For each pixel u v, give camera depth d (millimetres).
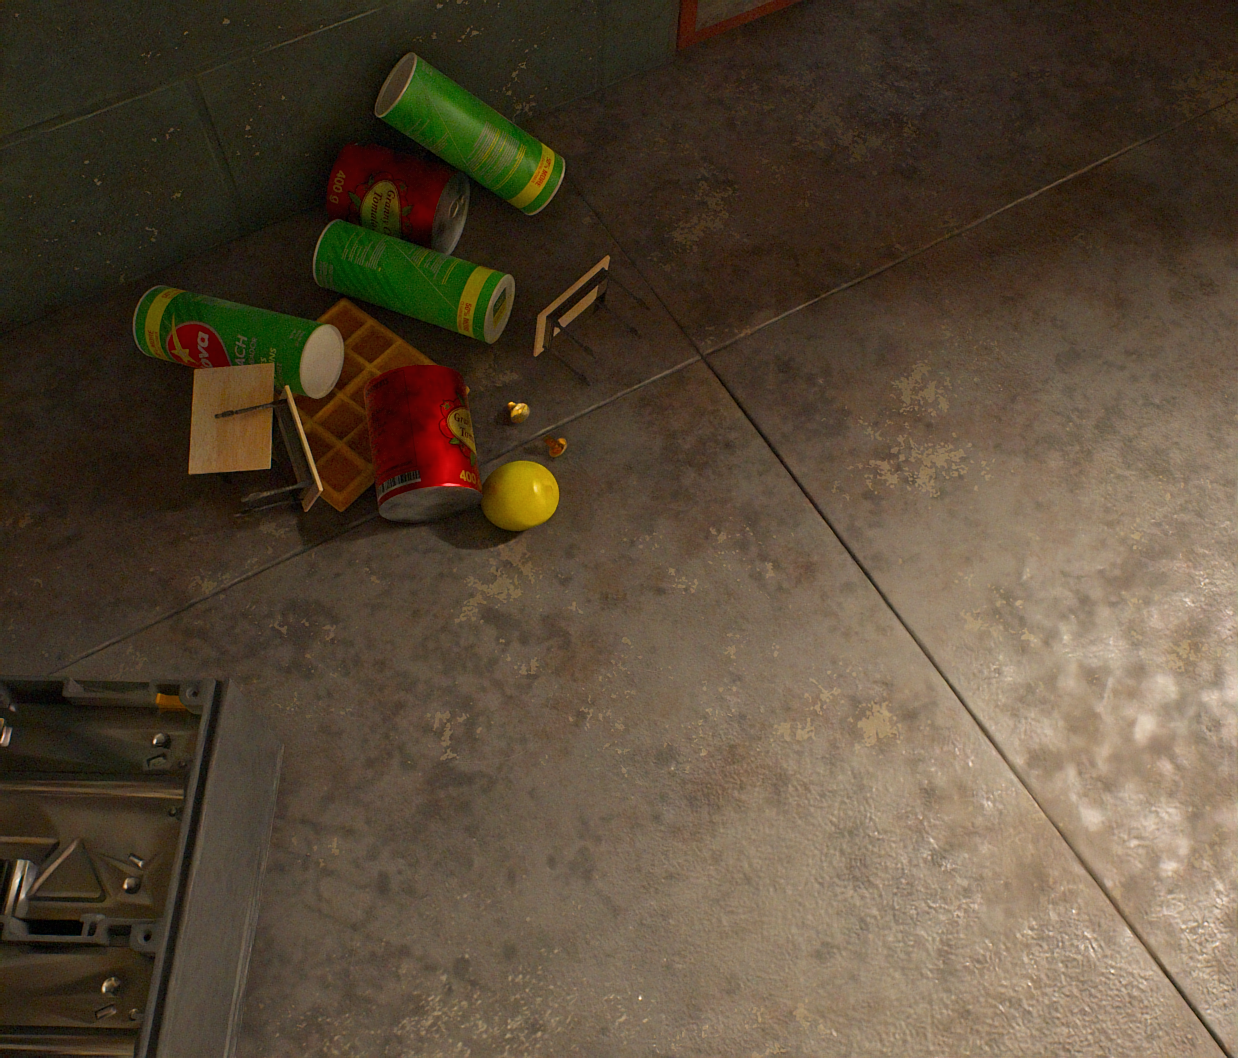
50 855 776
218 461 1001
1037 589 1033
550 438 1068
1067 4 1380
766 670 993
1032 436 1106
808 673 993
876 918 903
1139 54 1344
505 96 1231
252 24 1011
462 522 1051
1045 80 1322
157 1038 713
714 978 881
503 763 952
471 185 1233
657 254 1196
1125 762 964
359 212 1134
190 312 1060
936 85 1315
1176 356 1152
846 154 1264
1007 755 964
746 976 882
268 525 1046
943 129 1284
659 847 924
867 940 895
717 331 1153
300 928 890
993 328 1162
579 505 1062
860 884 914
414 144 1217
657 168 1249
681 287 1177
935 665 1000
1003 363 1143
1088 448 1101
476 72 1185
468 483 988
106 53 962
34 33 918
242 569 1025
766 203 1230
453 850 919
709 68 1319
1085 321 1169
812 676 992
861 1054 859
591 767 952
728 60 1326
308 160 1160
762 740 965
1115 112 1301
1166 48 1350
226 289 1164
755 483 1076
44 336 1133
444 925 894
